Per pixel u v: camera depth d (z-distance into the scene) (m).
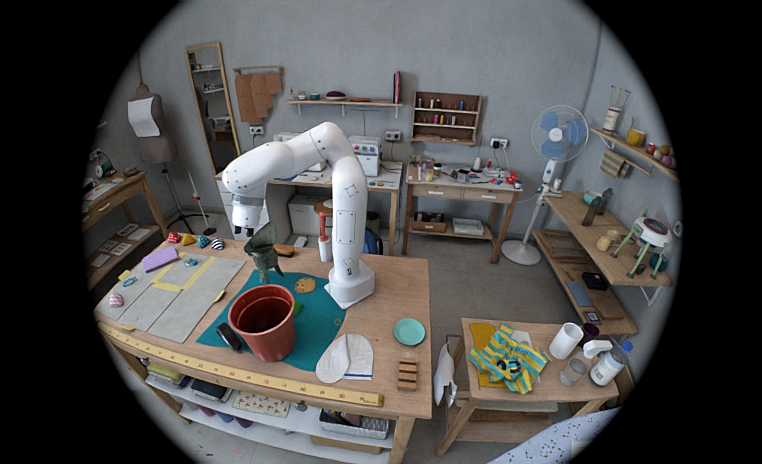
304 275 0.969
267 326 0.759
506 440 0.968
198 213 2.966
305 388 0.621
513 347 0.835
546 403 0.983
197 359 0.659
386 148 2.348
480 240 2.654
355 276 0.844
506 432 0.996
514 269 2.288
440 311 1.889
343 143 0.614
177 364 0.644
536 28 1.701
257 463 1.057
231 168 0.558
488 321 0.967
